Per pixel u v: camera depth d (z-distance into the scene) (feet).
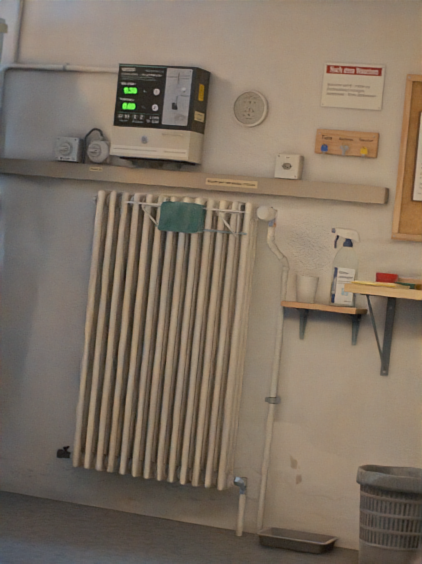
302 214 17.602
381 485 16.035
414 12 17.161
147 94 17.892
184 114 17.709
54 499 18.680
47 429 18.747
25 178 18.938
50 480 18.719
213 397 17.465
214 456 17.496
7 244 19.010
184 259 17.749
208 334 17.489
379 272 16.906
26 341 18.878
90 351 18.167
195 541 16.843
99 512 18.091
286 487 17.606
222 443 17.403
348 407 17.366
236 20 17.950
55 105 18.803
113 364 18.056
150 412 17.736
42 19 18.895
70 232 18.691
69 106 18.733
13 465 18.911
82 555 15.446
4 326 19.005
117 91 18.035
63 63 18.778
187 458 17.572
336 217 17.460
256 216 17.416
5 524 16.698
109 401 18.064
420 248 17.094
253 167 17.828
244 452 17.808
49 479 18.724
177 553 16.056
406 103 17.110
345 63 17.432
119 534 16.809
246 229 17.347
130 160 18.336
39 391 18.797
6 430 18.956
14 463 18.907
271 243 17.378
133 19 18.439
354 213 17.381
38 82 18.896
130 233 17.890
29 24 18.961
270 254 17.739
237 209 17.403
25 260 18.911
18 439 18.892
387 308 17.189
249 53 17.879
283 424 17.641
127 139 17.976
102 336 18.010
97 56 18.609
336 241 17.147
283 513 17.613
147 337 17.768
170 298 17.822
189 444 17.575
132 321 18.007
